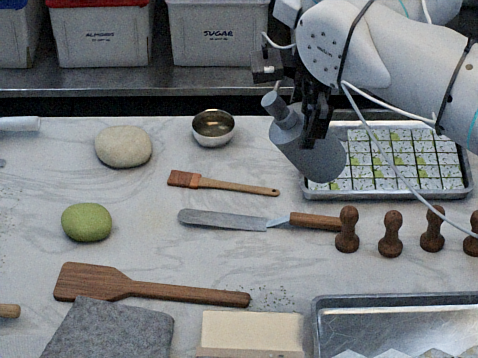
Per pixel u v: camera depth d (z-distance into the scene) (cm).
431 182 205.6
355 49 121.7
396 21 121.8
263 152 215.6
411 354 178.4
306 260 194.5
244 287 190.0
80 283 189.2
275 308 186.5
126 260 194.9
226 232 199.7
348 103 364.5
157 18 362.5
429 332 181.7
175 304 187.3
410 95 120.5
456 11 134.3
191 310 186.3
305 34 125.8
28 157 215.2
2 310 182.2
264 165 212.8
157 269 193.3
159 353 176.0
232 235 199.2
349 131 216.6
